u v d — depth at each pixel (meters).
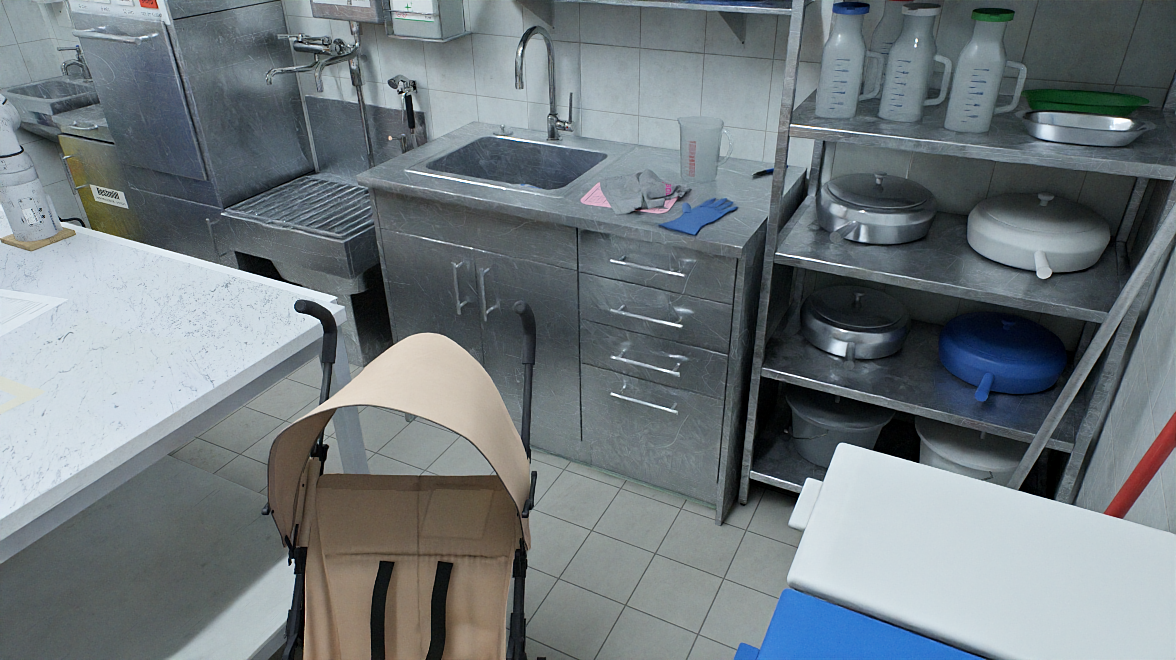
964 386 2.078
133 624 1.808
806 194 2.358
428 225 2.339
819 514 1.045
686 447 2.272
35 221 1.995
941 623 0.898
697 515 2.392
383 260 2.494
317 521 1.447
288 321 1.674
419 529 1.453
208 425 1.489
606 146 2.514
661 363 2.176
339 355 1.760
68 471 1.276
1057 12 1.891
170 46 2.627
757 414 2.265
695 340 2.090
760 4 1.958
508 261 2.261
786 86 1.799
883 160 2.215
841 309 2.214
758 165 2.344
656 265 2.040
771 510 2.406
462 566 1.447
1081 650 0.868
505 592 1.407
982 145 1.677
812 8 2.123
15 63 3.534
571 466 2.592
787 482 2.306
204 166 2.837
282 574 1.920
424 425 2.792
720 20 2.245
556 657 1.980
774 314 2.373
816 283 2.472
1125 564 0.969
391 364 1.354
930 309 2.346
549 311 2.276
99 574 1.935
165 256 1.964
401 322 2.587
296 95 3.082
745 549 2.274
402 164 2.402
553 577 2.196
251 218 2.812
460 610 1.465
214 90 2.765
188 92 2.699
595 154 2.482
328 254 2.690
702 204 2.078
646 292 2.092
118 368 1.530
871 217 1.984
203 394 1.452
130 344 1.605
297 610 1.378
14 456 1.311
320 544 1.445
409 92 2.781
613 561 2.242
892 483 1.094
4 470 1.282
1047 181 2.058
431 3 2.466
